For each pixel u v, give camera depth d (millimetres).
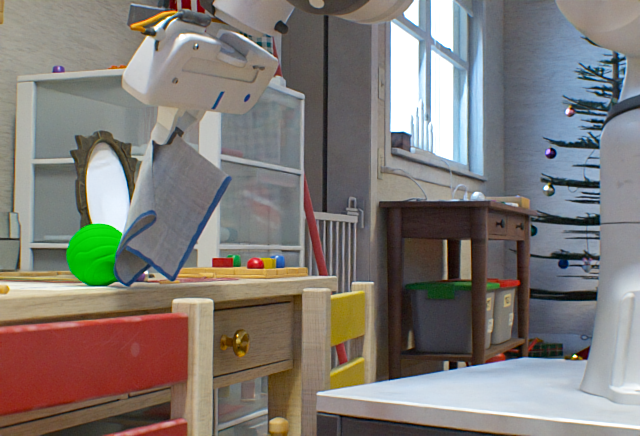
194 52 951
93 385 783
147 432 843
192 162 1040
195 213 1048
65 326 757
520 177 6098
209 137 1686
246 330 1368
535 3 6101
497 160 5953
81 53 2083
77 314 943
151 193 1004
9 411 704
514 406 789
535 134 6076
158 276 1493
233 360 1331
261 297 1321
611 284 853
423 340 3907
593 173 5953
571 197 5992
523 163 6095
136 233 1012
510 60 6142
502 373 1003
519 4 6134
